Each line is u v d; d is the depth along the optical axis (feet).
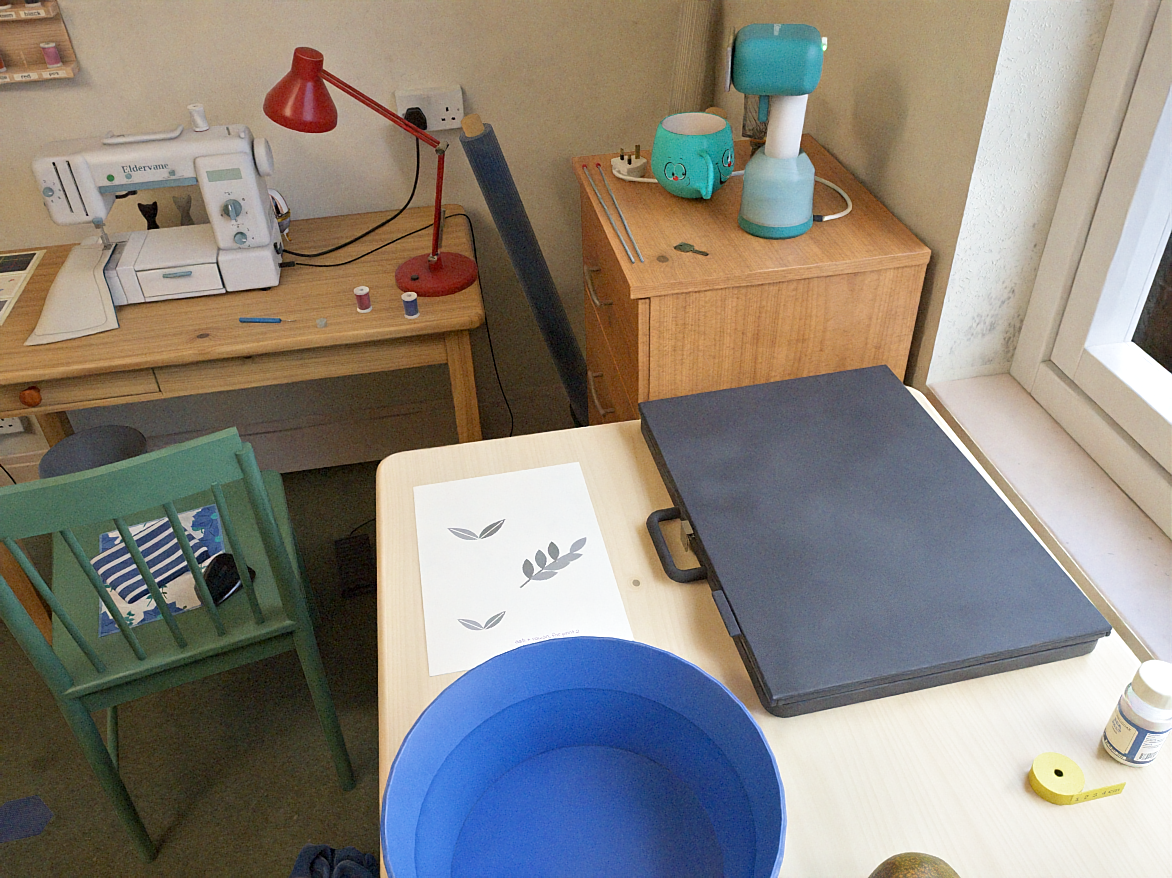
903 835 2.653
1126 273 3.973
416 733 2.486
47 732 6.543
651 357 4.367
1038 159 4.021
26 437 8.079
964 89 3.982
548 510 3.765
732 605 3.172
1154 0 3.494
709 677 2.578
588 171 5.130
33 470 8.212
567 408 8.824
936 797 2.741
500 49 6.895
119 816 5.518
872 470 3.694
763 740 2.418
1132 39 3.593
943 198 4.261
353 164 7.199
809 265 4.210
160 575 5.562
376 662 6.926
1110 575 3.602
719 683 2.564
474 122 6.219
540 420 8.851
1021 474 4.078
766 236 4.405
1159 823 2.655
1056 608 3.113
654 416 4.020
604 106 7.275
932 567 3.277
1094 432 4.114
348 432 8.553
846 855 2.614
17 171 6.806
